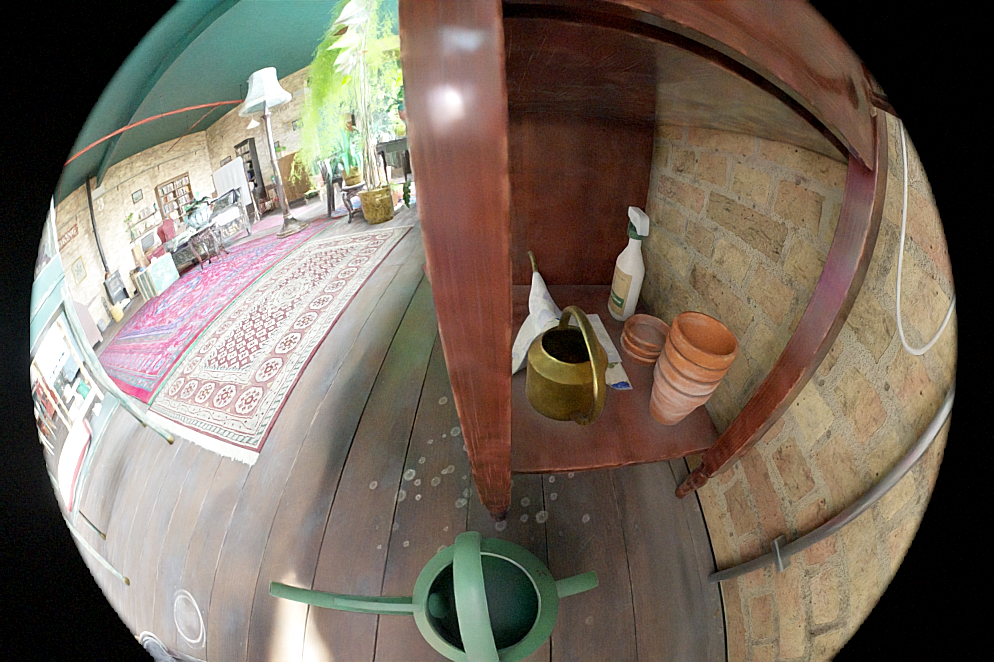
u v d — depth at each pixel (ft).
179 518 1.094
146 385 2.318
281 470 1.733
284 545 1.268
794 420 0.773
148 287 6.136
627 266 1.857
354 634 0.895
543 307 1.755
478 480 1.002
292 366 2.656
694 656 0.595
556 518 1.522
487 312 0.509
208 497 1.375
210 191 15.611
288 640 0.720
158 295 6.457
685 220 1.645
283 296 4.044
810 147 0.382
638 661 0.704
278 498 1.542
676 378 1.129
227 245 10.057
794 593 0.357
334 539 1.379
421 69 0.251
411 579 1.234
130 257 7.964
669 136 1.544
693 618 0.818
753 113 0.426
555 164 1.900
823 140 0.253
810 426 0.660
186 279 6.884
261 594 0.923
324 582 1.131
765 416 0.816
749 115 0.465
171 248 7.685
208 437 1.833
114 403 0.948
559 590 0.815
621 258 1.934
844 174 0.314
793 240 0.737
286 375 2.547
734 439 1.006
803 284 0.718
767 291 0.968
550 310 1.709
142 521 0.806
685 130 1.342
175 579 0.610
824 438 0.561
